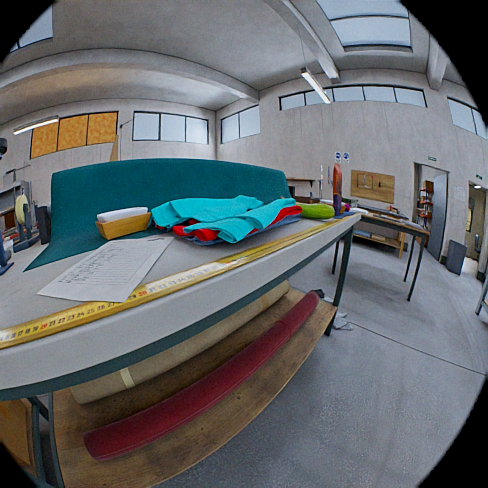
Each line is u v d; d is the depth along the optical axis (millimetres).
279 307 1135
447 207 1626
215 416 498
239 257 215
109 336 107
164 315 139
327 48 2085
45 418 296
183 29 1961
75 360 86
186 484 338
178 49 2646
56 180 367
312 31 1625
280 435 557
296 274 2155
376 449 288
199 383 543
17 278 137
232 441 554
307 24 1478
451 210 1480
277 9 1175
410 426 260
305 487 280
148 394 554
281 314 1065
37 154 2786
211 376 573
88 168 450
